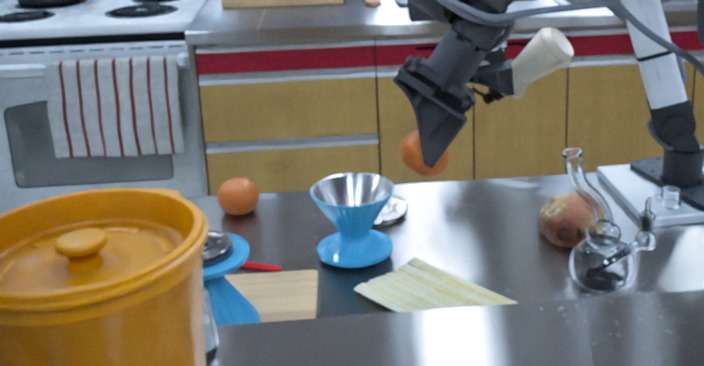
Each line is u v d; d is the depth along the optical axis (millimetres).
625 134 2893
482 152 2859
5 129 2852
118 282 513
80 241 568
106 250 599
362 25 2676
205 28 2674
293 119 2761
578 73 2815
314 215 1350
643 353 732
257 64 2699
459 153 2852
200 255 579
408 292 1103
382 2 3011
